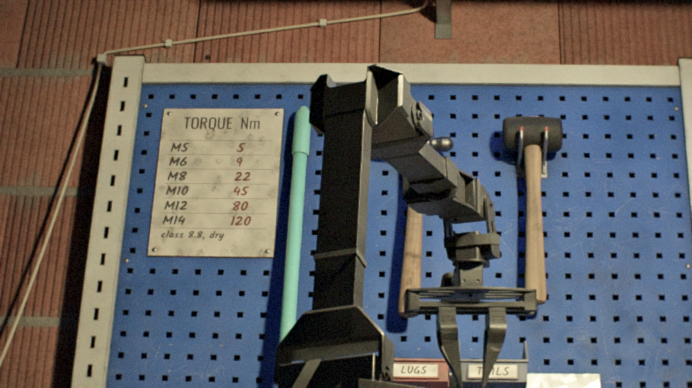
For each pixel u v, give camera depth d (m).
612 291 2.457
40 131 2.714
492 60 2.736
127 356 2.444
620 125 2.606
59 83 2.761
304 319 1.336
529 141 2.526
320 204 1.398
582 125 2.609
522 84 2.652
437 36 2.762
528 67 2.662
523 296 1.738
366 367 1.287
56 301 2.549
